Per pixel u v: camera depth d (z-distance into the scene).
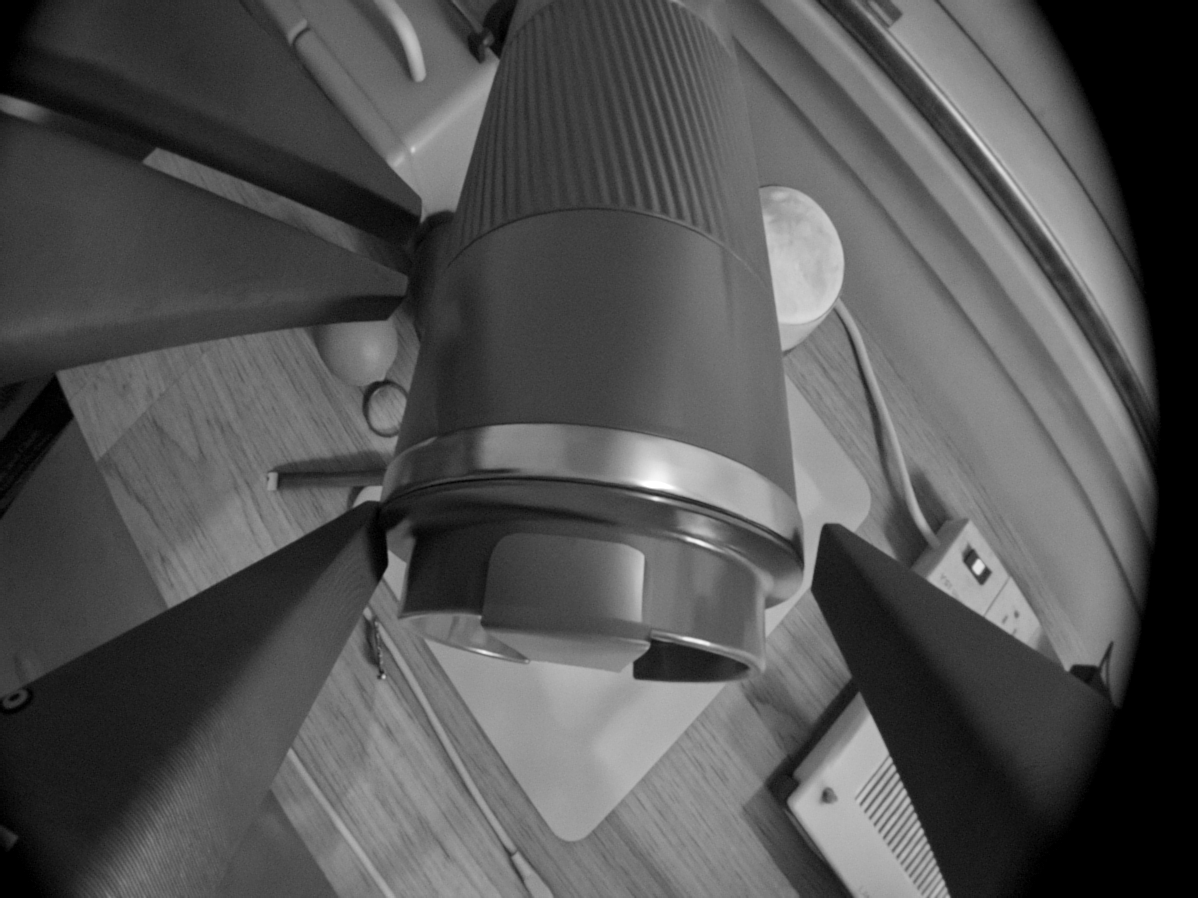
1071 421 0.341
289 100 0.093
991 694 0.057
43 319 0.069
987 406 0.420
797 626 0.417
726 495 0.080
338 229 0.470
